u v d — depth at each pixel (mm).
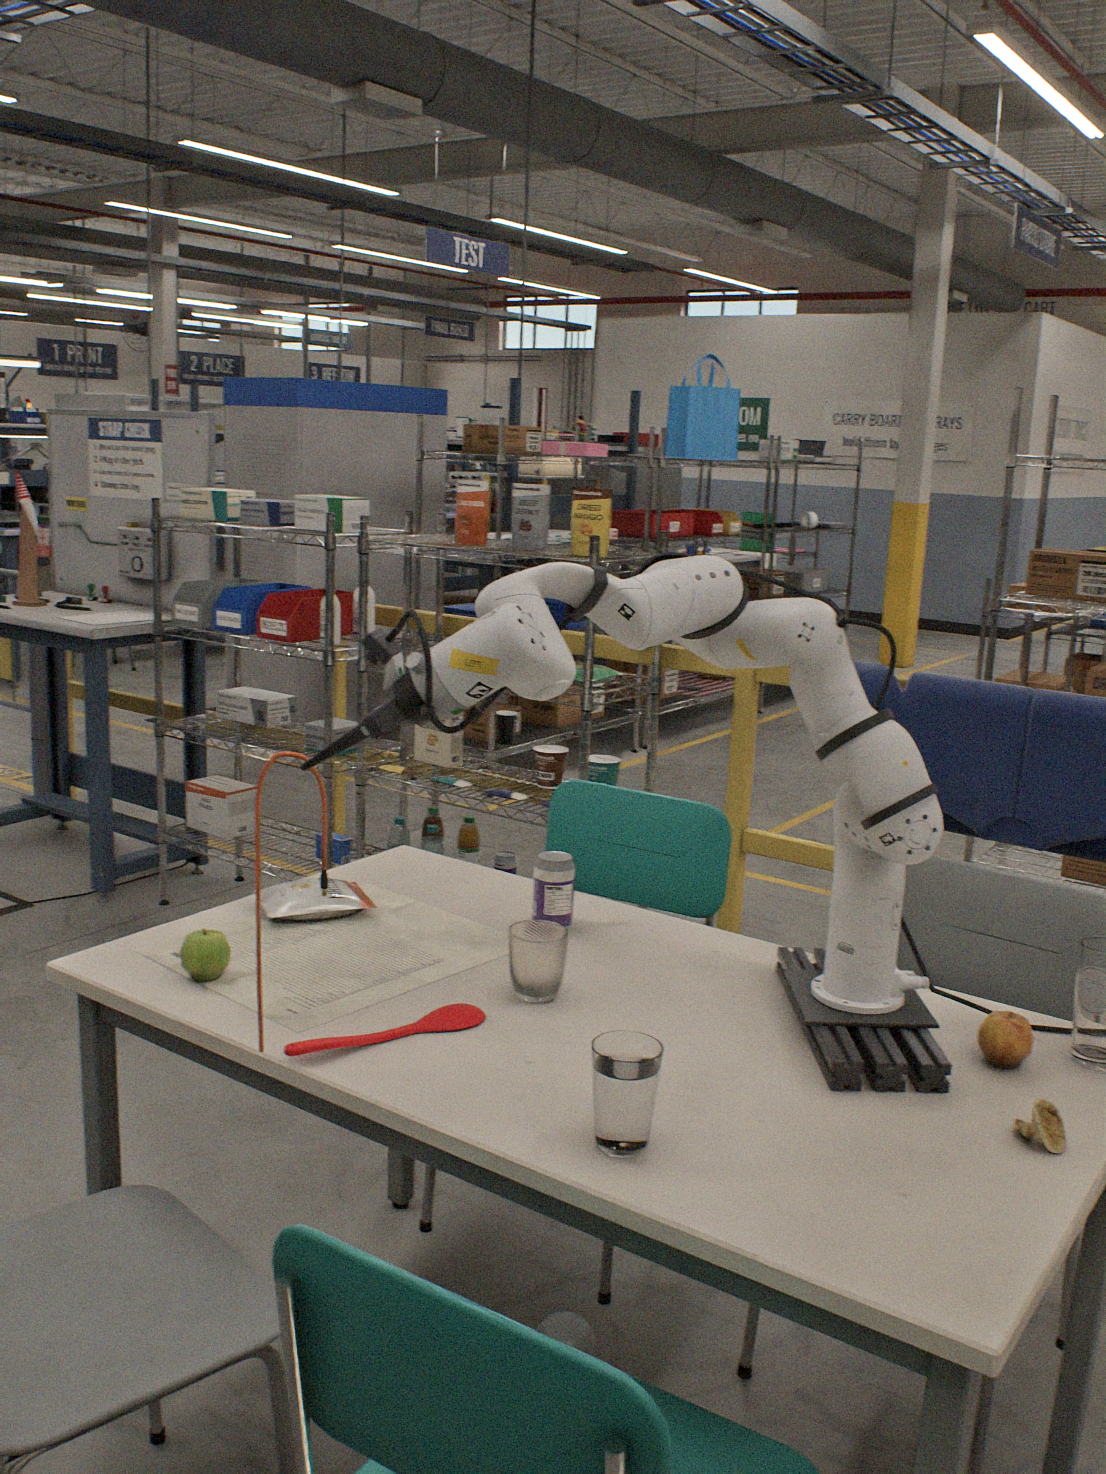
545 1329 1448
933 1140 1546
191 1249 1757
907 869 2359
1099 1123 1598
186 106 12678
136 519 4591
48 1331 1578
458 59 7090
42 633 4266
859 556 12257
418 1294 1091
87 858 4735
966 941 2301
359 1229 2592
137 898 4358
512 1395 1058
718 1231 1349
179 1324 1605
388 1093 1607
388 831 5220
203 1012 1806
